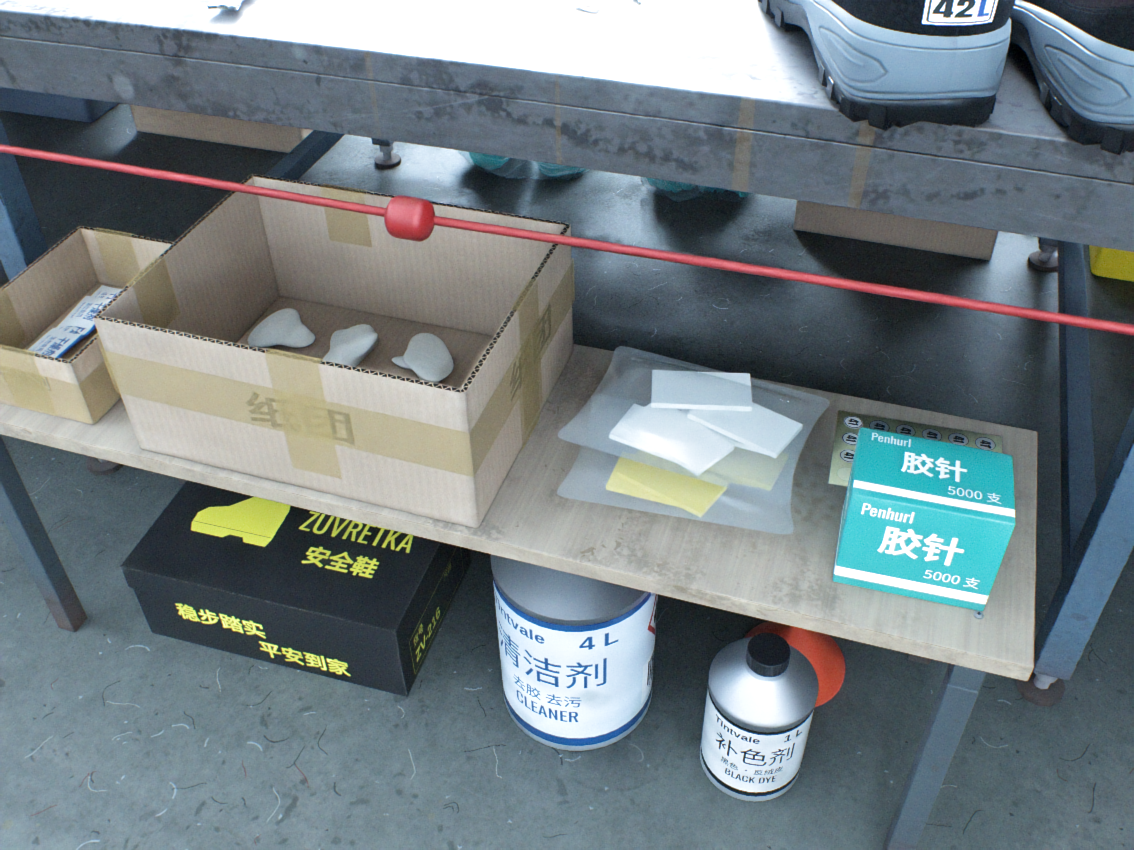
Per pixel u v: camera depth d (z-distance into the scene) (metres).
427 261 1.089
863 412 1.036
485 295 1.093
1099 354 1.652
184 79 0.728
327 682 1.221
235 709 1.195
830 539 0.915
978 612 0.852
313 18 0.712
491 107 0.669
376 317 1.151
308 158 1.818
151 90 0.742
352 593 1.163
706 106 0.625
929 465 0.837
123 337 0.912
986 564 0.821
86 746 1.161
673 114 0.634
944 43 0.535
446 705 1.197
